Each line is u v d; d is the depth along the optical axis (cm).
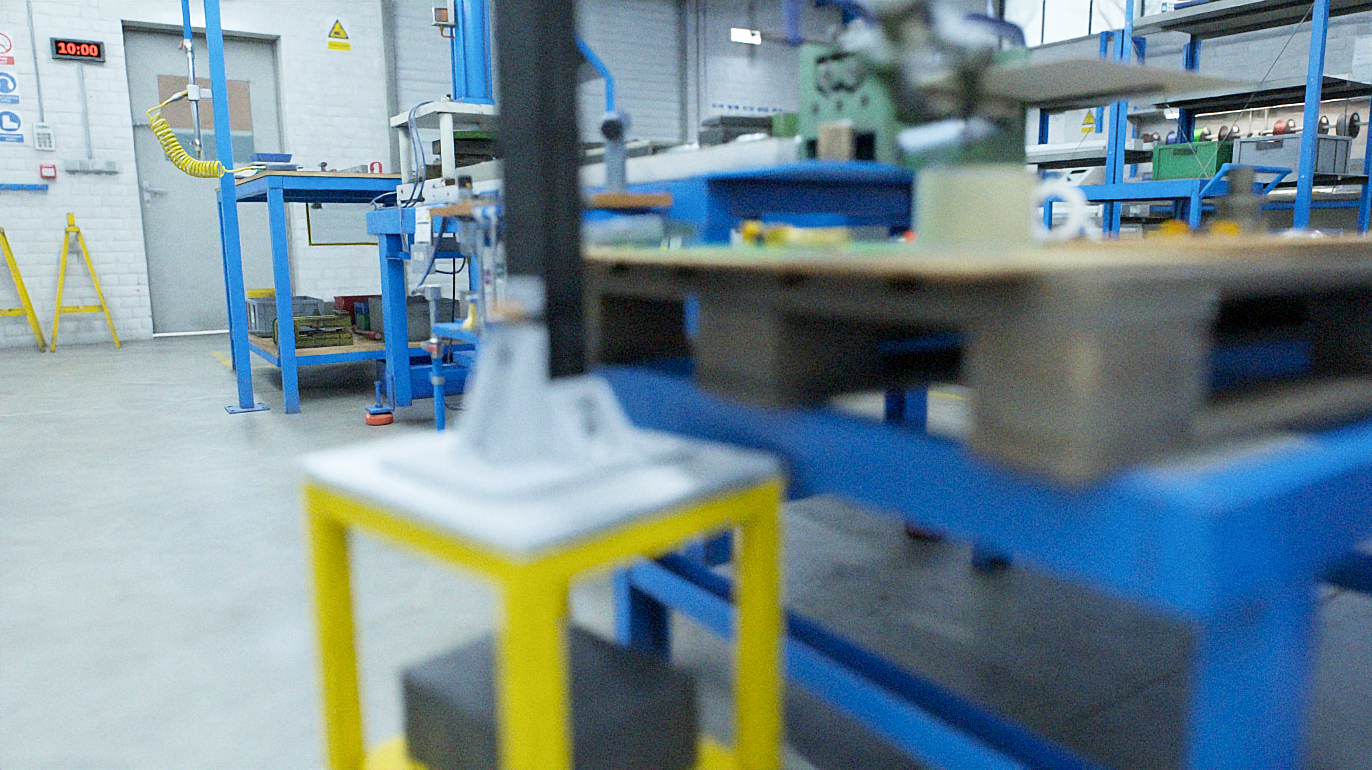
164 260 672.9
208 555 205.7
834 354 92.0
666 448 92.3
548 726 72.1
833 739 128.5
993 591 180.8
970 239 91.3
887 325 148.1
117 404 395.8
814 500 243.7
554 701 72.3
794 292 84.6
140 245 641.8
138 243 641.0
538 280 86.0
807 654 107.9
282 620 170.3
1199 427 69.6
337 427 343.4
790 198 177.6
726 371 94.9
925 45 79.4
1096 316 60.0
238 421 356.5
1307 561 66.2
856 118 152.4
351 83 703.4
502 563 70.3
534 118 83.6
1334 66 598.2
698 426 105.8
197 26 643.4
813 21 935.8
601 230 115.2
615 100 822.2
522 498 78.3
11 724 134.4
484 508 76.0
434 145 341.5
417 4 720.5
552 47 84.3
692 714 94.1
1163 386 65.4
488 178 287.3
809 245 102.5
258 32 664.5
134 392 426.6
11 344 609.0
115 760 124.9
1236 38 646.1
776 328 87.8
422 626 167.1
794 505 239.4
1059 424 62.3
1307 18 421.9
